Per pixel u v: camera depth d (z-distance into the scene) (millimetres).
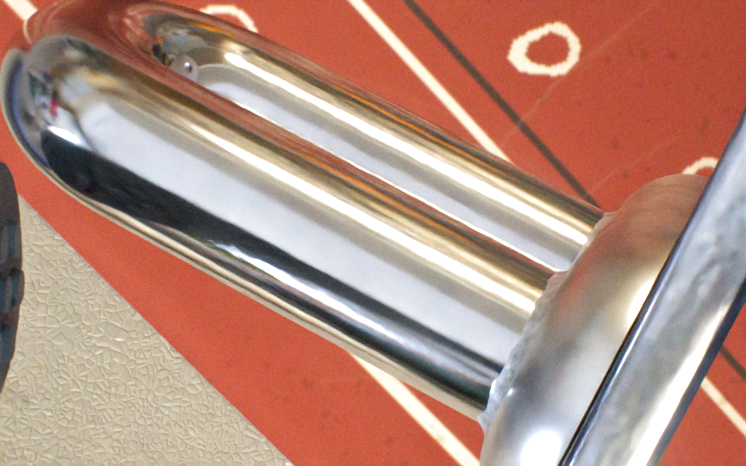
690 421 262
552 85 251
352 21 243
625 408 95
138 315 238
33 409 235
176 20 136
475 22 247
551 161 252
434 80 247
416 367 114
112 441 239
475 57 248
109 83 118
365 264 113
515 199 133
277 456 245
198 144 116
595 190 255
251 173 115
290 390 245
